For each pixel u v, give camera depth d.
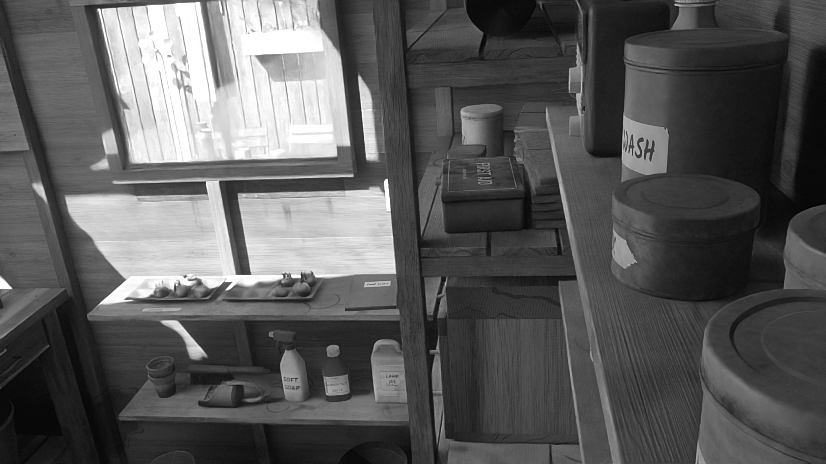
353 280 2.191
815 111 0.576
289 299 2.125
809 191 0.591
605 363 0.408
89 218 2.358
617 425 0.355
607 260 0.538
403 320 1.304
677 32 0.608
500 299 1.342
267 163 2.185
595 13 0.734
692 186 0.504
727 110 0.525
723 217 0.447
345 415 2.197
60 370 2.417
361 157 2.160
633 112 0.571
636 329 0.441
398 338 2.386
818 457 0.202
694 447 0.336
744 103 0.524
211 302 2.143
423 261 1.260
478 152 1.546
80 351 2.516
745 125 0.531
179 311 2.102
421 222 1.367
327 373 2.223
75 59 2.155
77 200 2.338
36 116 2.242
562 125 0.940
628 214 0.475
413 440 1.405
